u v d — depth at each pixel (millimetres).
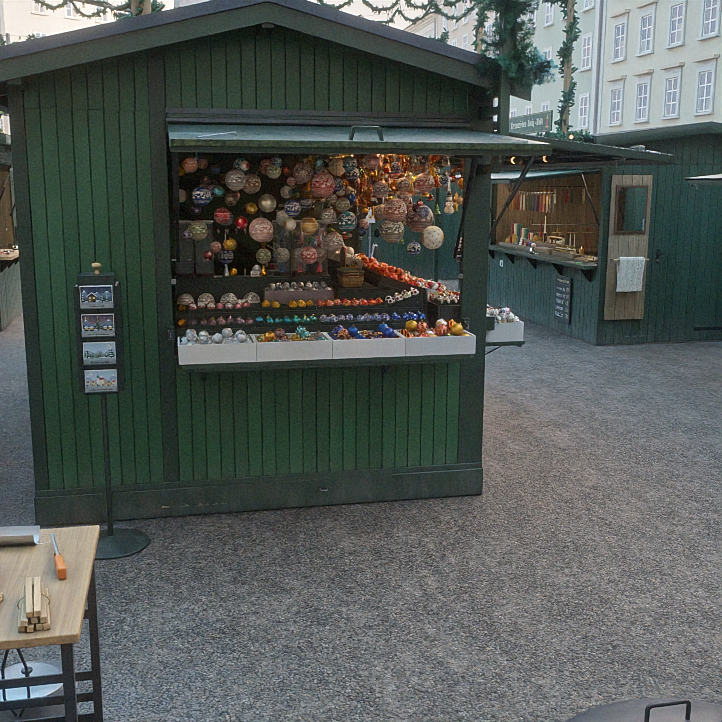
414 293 5160
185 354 4492
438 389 5108
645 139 9600
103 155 4489
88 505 4798
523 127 11401
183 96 4516
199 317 4912
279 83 4600
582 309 10426
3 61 4073
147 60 4443
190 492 4903
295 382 4924
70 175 4475
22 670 2882
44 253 4519
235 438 4913
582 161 5942
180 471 4883
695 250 10147
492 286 13307
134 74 4448
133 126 4492
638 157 5142
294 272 5265
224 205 8037
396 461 5140
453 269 16804
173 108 4514
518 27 4421
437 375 5091
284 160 8050
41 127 4405
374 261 6080
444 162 5496
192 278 5123
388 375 5028
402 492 5168
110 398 4728
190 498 4909
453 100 4810
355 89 4688
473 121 4848
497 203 13275
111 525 4508
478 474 5248
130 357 4721
